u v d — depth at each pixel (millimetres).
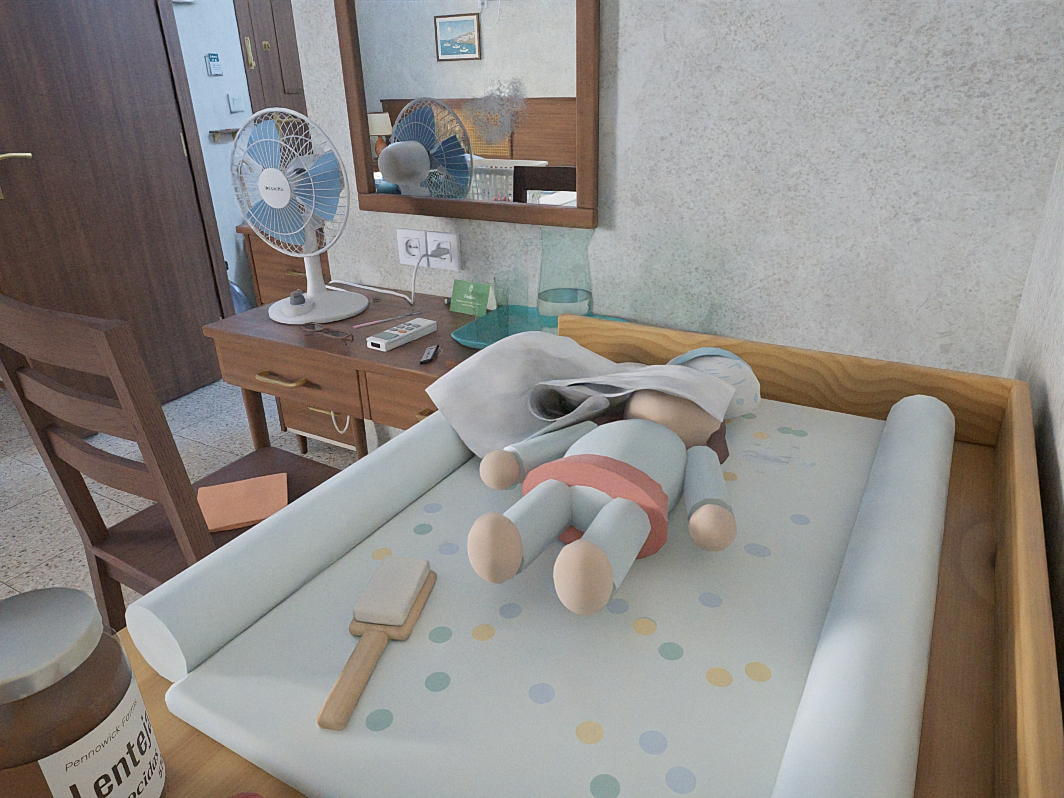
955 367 1220
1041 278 938
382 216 1730
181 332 3048
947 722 443
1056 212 929
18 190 2413
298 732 423
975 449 750
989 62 1049
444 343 1418
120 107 2662
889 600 452
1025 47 1022
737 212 1307
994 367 1191
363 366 1353
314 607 522
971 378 737
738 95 1235
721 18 1204
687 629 491
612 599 521
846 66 1140
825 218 1237
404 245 1713
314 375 1454
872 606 448
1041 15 1001
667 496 555
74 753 338
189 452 2643
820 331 1311
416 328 1444
